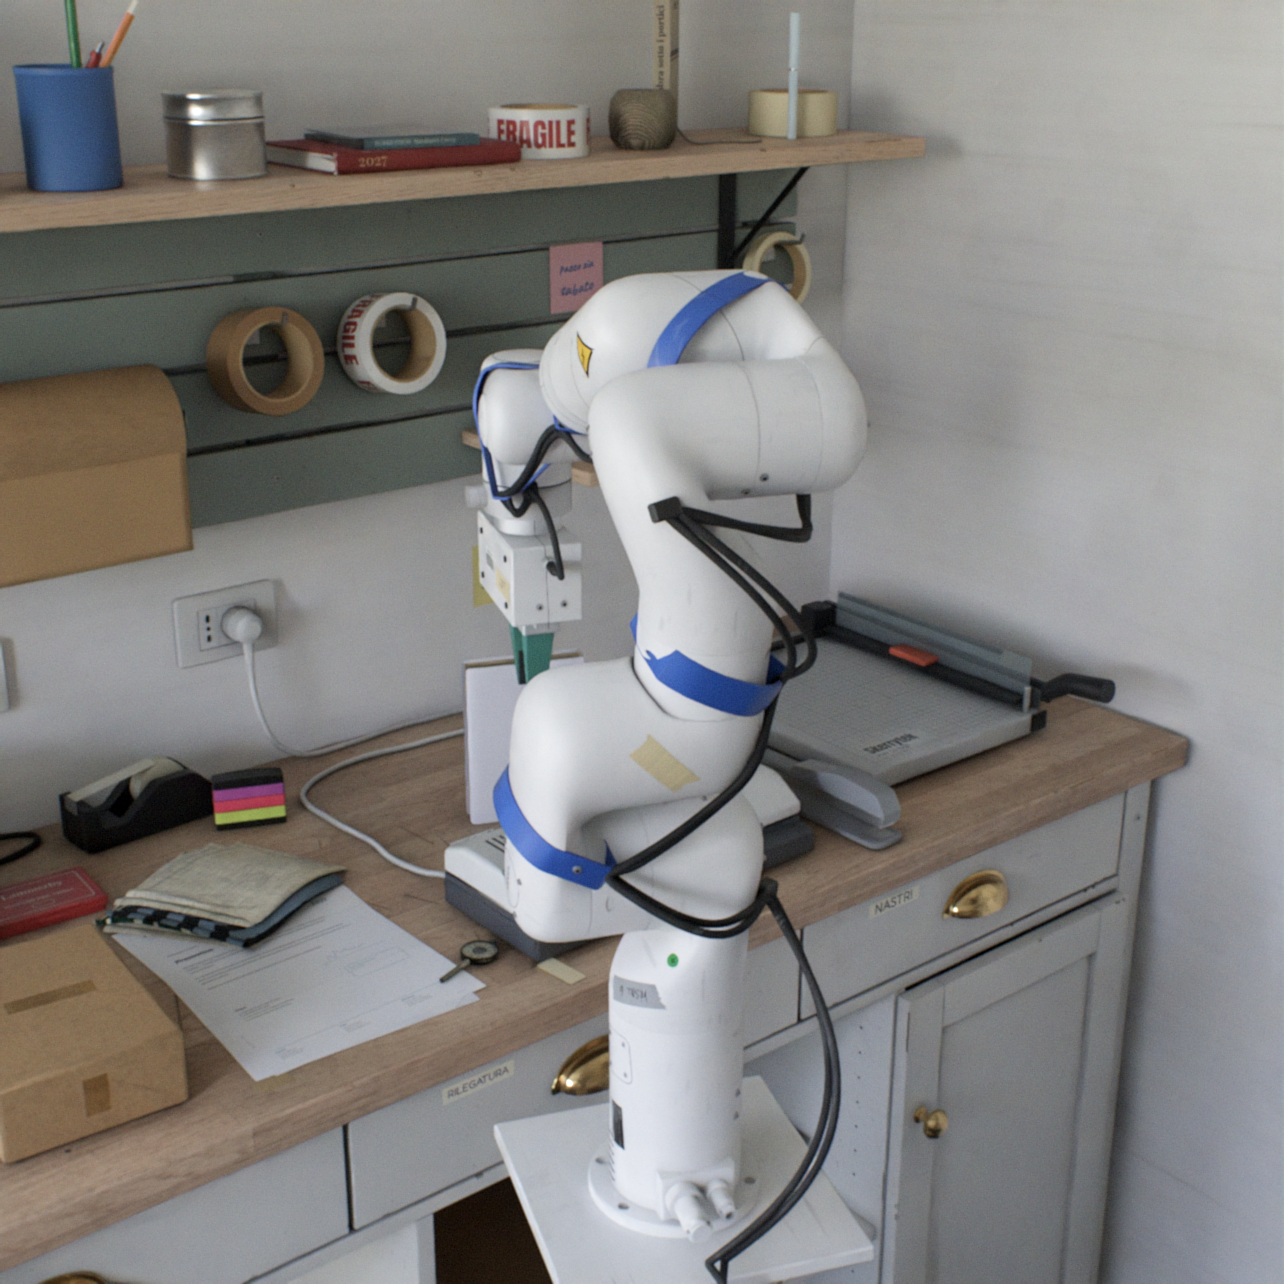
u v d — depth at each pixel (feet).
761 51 7.295
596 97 6.850
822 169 7.679
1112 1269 7.953
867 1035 6.528
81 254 5.674
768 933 5.690
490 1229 6.583
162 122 5.818
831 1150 6.839
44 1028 4.642
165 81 5.788
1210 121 6.376
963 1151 6.850
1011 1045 6.862
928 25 7.261
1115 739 6.947
